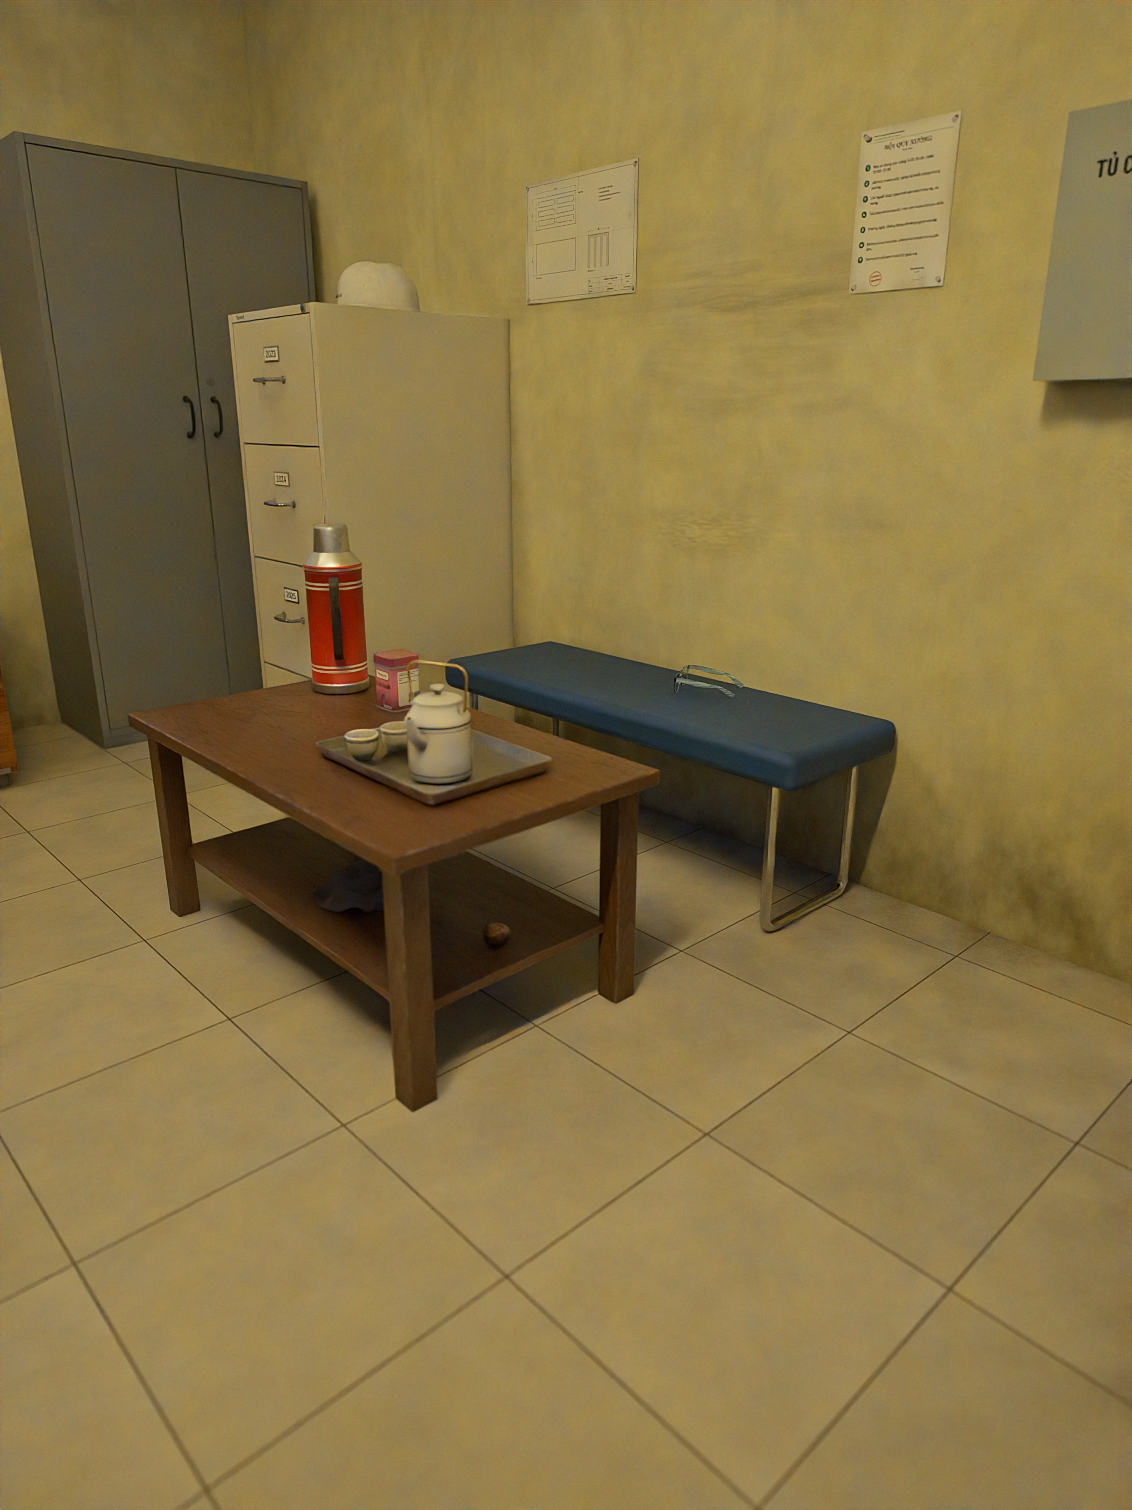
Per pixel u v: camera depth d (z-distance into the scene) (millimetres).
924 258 1978
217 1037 1801
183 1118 1593
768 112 2158
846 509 2221
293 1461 1071
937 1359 1190
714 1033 1819
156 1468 1063
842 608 2280
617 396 2638
